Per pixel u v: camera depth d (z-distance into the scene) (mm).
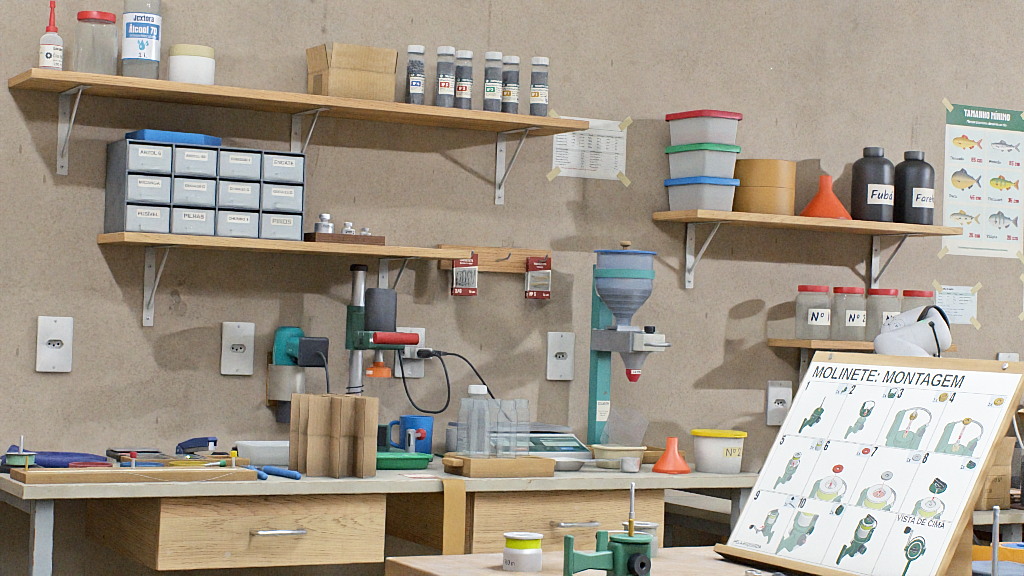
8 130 3836
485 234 4365
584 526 3757
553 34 4452
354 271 4113
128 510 3561
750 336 4729
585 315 4496
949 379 2340
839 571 2289
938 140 5024
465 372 4341
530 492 3742
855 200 4730
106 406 3934
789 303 4788
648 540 2222
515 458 3763
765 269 4751
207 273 4040
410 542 4274
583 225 4493
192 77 3849
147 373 3976
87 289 3914
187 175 3835
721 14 4685
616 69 4537
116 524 3632
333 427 3586
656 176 4593
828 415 2507
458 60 4330
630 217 4557
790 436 2552
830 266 4851
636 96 4565
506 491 3717
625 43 4549
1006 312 5141
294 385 4038
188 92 3795
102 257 3929
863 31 4901
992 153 5115
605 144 4521
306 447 3646
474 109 4351
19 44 3846
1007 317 5143
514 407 4403
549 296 4384
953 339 5050
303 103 3921
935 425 2314
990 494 4521
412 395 4275
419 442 4161
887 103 4940
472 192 4349
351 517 3555
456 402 4330
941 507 2223
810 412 2544
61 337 3878
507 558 2345
